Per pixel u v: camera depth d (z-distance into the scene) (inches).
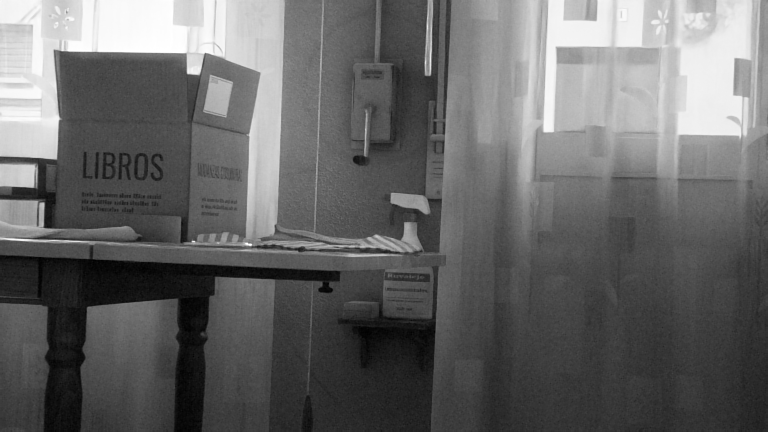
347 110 132.58
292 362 133.39
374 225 131.86
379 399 131.51
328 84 133.02
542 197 119.62
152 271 107.61
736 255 117.02
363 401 131.84
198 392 118.86
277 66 127.26
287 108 133.86
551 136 129.29
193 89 124.83
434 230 130.61
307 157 133.36
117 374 128.22
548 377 118.77
